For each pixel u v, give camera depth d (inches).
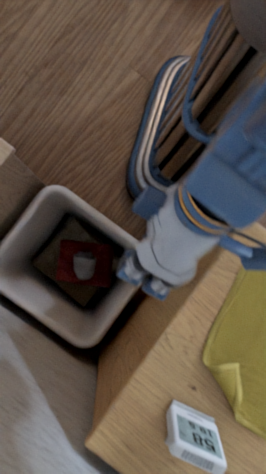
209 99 32.28
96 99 63.25
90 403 35.57
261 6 17.90
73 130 63.01
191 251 14.40
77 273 51.56
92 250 53.67
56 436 26.80
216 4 64.32
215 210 12.91
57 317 44.95
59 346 44.08
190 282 31.32
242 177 12.19
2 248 42.63
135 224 63.08
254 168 10.88
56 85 63.05
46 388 32.29
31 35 63.06
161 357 26.63
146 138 56.08
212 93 31.32
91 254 52.27
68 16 63.34
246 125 9.47
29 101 62.83
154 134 54.68
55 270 54.26
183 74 46.82
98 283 53.95
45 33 63.15
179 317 26.73
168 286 15.79
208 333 26.79
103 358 44.15
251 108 10.07
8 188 36.92
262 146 9.14
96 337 42.81
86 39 63.39
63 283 54.22
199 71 35.82
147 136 56.10
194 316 26.77
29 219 43.31
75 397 34.53
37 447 24.27
